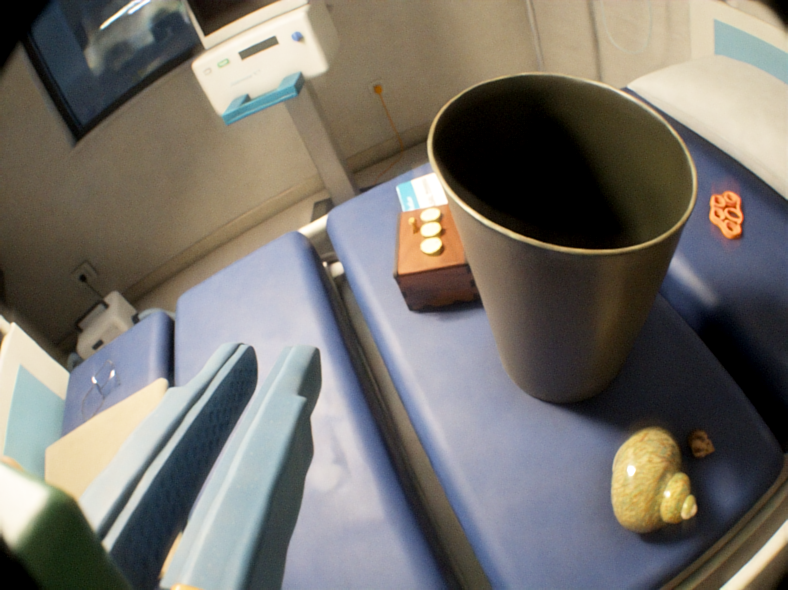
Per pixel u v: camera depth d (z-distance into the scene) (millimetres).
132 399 649
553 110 399
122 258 1964
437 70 1982
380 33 1748
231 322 725
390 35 1771
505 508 416
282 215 2175
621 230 428
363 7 1626
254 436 84
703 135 644
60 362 2093
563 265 241
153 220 1920
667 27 1092
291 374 114
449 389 529
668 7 1015
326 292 739
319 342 638
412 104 2074
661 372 451
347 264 743
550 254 238
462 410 506
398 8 1681
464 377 534
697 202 592
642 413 430
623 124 341
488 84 390
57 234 1672
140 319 1664
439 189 751
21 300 1751
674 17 1023
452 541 559
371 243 744
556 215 489
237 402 119
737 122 539
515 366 446
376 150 2171
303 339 650
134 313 1708
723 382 410
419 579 390
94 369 781
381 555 416
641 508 315
